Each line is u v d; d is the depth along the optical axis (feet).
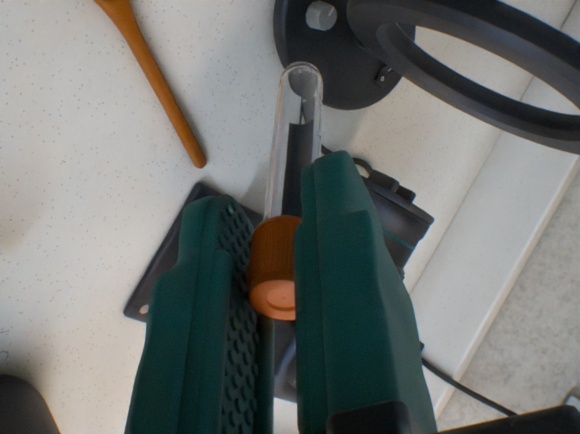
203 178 1.854
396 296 0.446
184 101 1.744
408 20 1.429
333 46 1.857
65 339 1.768
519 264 2.339
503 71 2.451
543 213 2.335
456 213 2.551
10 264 1.616
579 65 1.249
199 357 0.426
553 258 2.316
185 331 0.446
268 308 0.519
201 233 0.519
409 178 2.343
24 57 1.483
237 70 1.805
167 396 0.409
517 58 1.295
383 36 1.687
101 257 1.751
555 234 2.341
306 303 0.421
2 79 1.471
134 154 1.711
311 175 0.514
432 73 1.825
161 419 0.398
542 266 2.330
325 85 1.909
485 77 2.404
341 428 0.339
